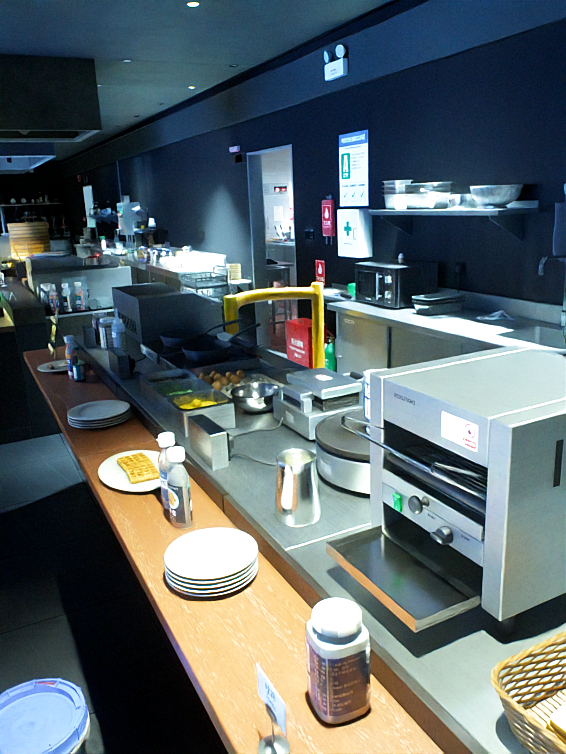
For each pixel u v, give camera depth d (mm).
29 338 4495
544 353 1340
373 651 1046
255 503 1567
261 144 6307
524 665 907
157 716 2082
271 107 5907
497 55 3553
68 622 2574
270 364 2850
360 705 965
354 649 933
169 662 2324
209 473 1754
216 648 1138
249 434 2030
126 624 2545
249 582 1330
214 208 7691
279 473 1443
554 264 3436
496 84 3591
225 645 1144
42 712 1804
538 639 1051
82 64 5421
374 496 1312
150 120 9390
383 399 1226
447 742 896
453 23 3746
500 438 962
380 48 4375
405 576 1148
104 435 2222
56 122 5428
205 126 7413
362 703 966
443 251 4202
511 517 983
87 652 2395
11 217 16540
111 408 2386
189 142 8091
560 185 3324
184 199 8608
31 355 3494
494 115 3639
